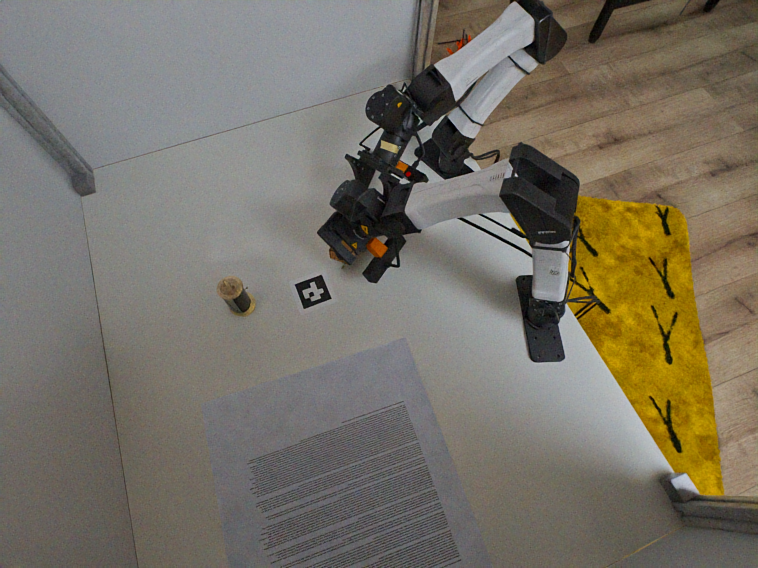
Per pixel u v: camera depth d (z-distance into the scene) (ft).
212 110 3.584
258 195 3.529
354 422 2.794
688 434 4.948
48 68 2.845
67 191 3.309
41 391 2.190
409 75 4.054
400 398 2.859
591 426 2.794
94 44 2.827
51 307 2.543
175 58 3.104
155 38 2.937
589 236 6.033
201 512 2.576
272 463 2.689
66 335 2.592
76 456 2.277
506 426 2.791
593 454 2.724
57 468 2.103
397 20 3.521
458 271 3.253
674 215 6.197
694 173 6.558
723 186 6.460
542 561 2.483
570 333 3.055
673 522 2.570
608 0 7.120
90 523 2.195
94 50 2.858
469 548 2.507
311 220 3.432
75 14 2.646
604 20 7.362
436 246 3.341
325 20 3.288
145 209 3.465
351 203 2.521
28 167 2.864
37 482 1.943
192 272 3.235
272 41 3.271
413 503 2.602
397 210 2.366
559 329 3.067
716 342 5.450
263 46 3.277
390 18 3.482
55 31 2.682
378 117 2.613
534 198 1.891
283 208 3.478
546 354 2.956
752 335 5.492
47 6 2.558
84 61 2.892
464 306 3.135
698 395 5.142
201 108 3.529
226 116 3.686
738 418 5.067
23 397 2.049
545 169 1.968
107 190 3.540
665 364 5.284
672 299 5.640
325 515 2.572
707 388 5.176
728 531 2.252
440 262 3.284
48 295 2.558
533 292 2.629
